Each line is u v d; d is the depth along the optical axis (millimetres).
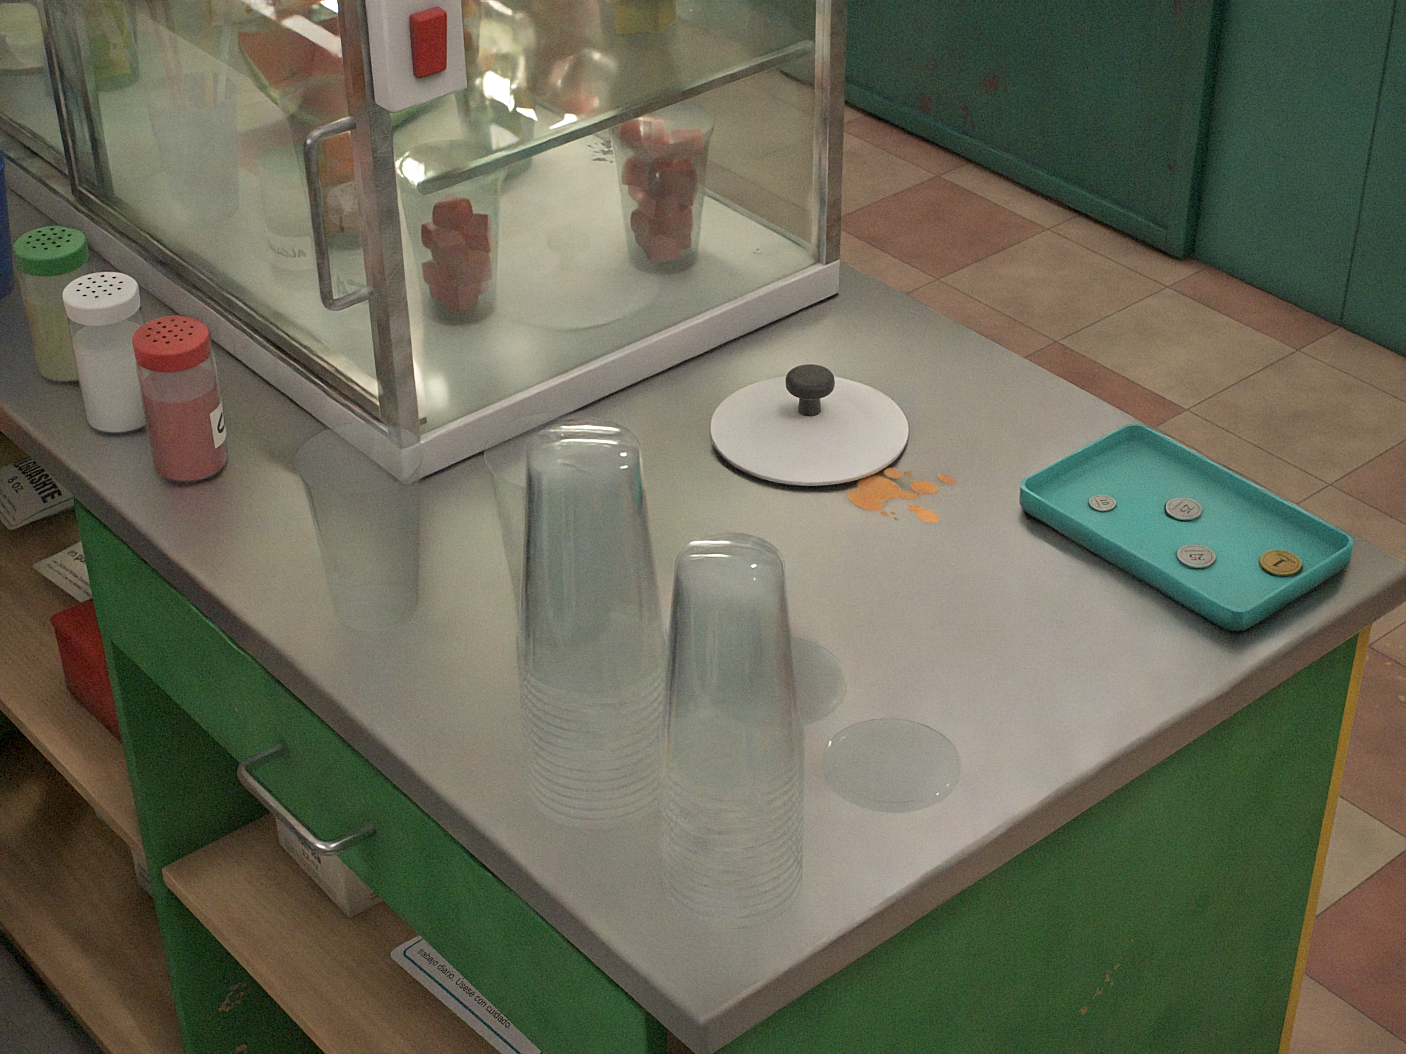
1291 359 3435
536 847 1293
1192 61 3488
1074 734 1368
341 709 1398
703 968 1218
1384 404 3333
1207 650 1431
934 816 1311
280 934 1825
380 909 1847
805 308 1775
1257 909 1600
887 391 1678
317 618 1465
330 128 1436
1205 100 3512
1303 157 3439
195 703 1603
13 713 2050
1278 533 1526
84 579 2170
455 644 1442
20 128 1927
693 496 1571
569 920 1262
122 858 2461
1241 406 3332
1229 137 3534
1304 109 3404
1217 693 1400
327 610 1472
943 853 1287
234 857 1897
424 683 1411
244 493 1579
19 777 2568
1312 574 1466
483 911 1355
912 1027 1354
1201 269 3658
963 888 1301
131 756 1818
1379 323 3449
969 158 3948
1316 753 1551
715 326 1717
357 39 1400
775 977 1215
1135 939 1495
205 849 1905
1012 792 1327
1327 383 3380
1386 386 3372
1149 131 3627
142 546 1556
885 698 1396
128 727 1798
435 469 1594
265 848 1905
